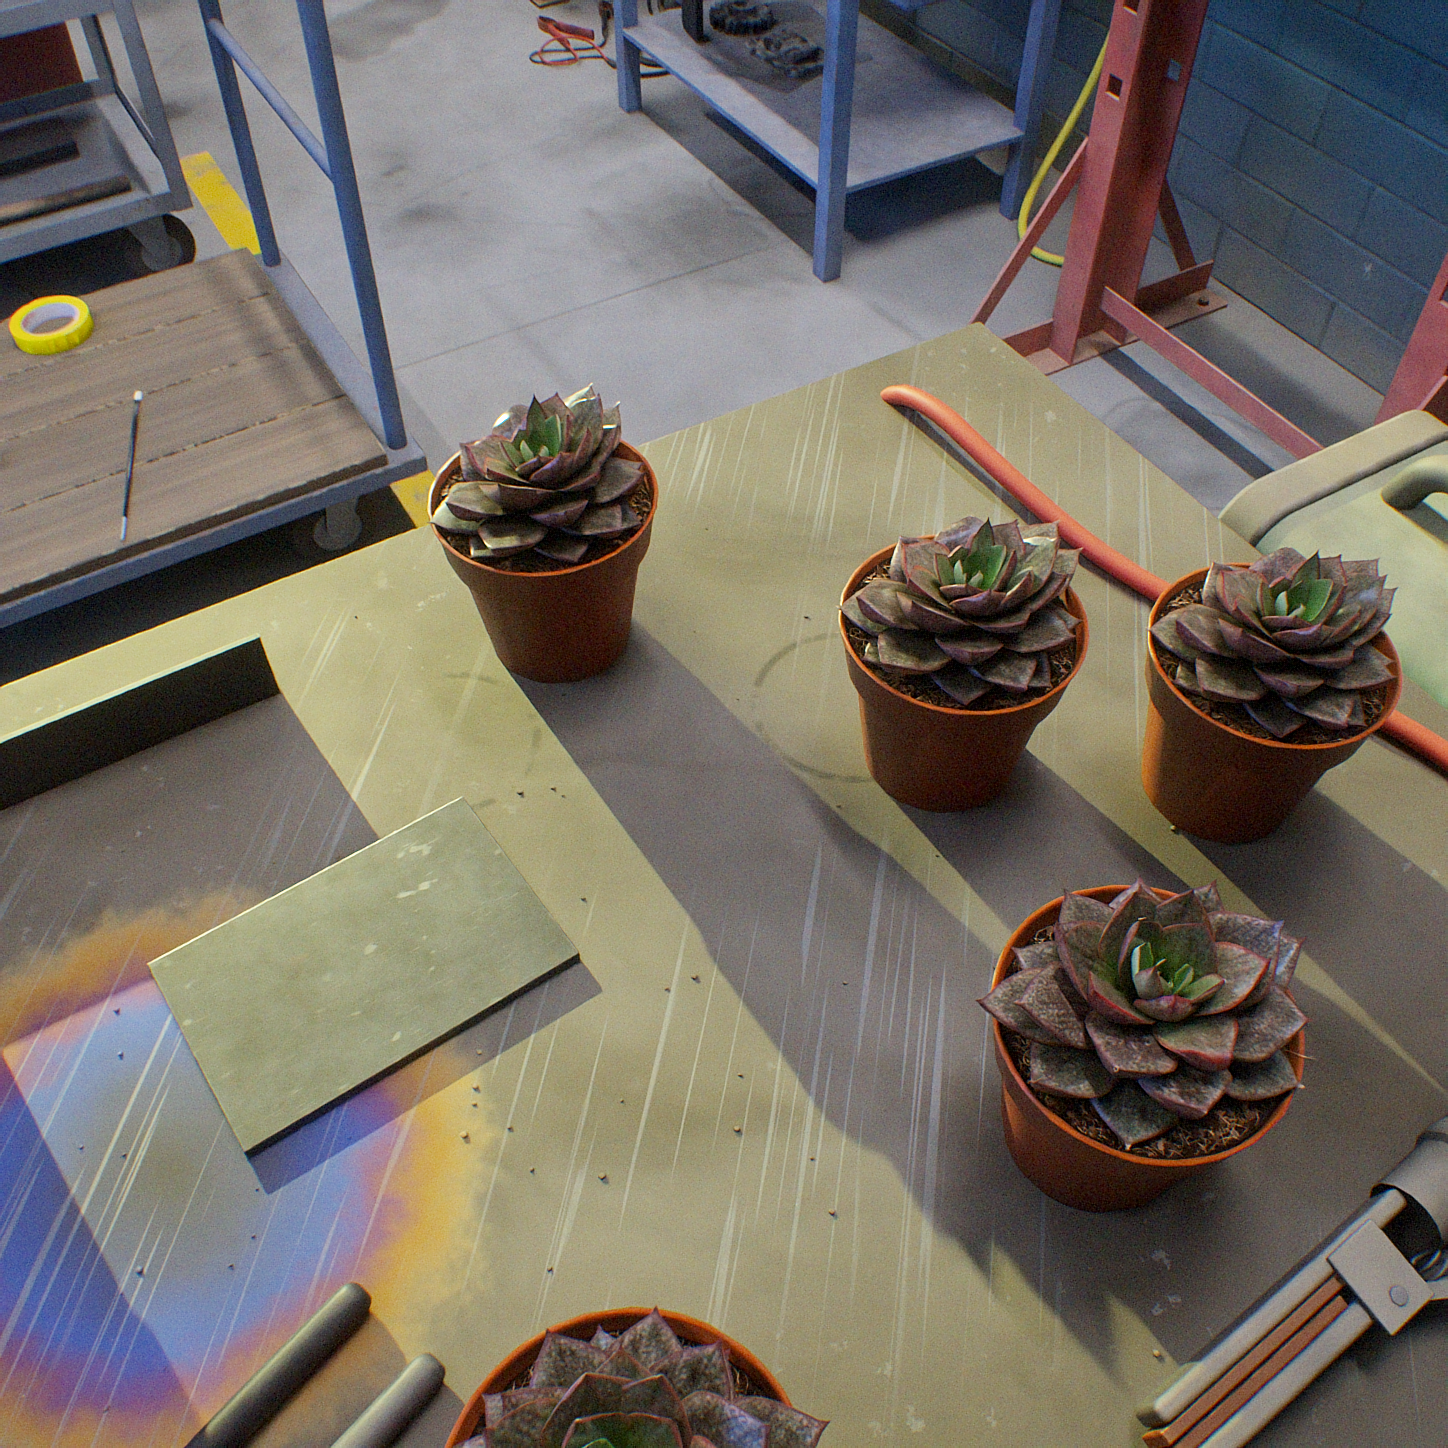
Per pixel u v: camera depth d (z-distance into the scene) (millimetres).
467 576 615
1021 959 473
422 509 2024
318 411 1855
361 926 580
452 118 2793
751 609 708
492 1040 553
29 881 600
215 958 569
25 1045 549
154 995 565
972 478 775
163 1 3178
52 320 1995
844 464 782
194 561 1954
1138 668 684
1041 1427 461
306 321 2024
